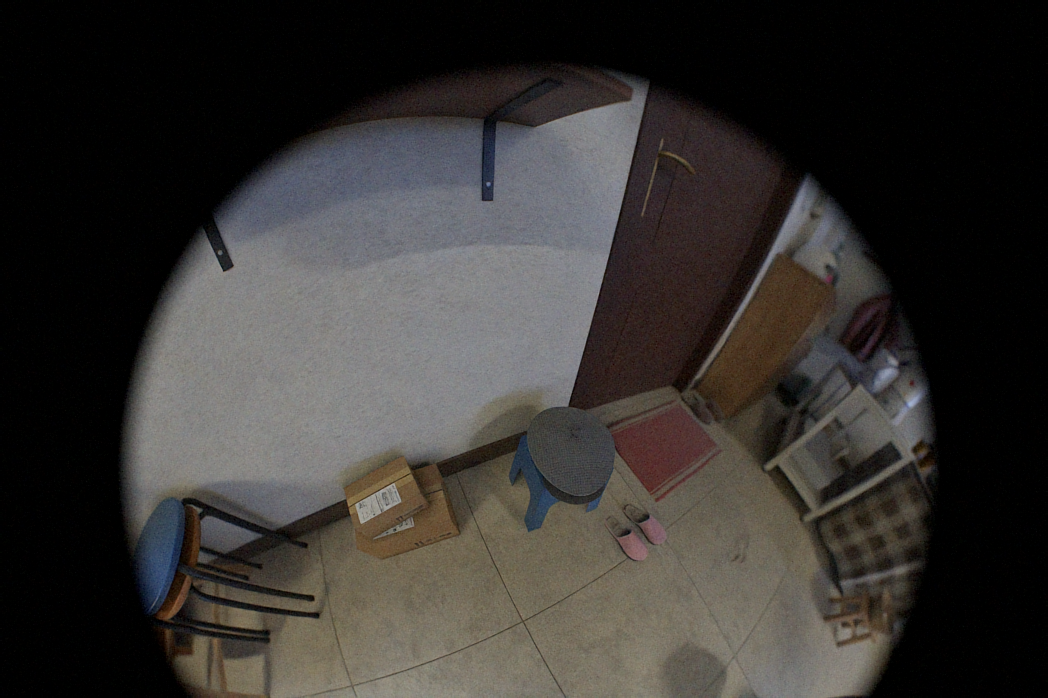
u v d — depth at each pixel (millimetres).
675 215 403
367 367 408
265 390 297
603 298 522
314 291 239
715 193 335
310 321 272
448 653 552
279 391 320
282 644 446
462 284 371
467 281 370
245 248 118
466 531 758
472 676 524
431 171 179
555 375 714
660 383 1240
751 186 294
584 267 436
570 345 634
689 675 529
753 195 325
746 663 526
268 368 275
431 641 564
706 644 583
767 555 766
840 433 953
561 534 781
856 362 861
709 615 639
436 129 124
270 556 591
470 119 124
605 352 823
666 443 1045
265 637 399
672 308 752
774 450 1163
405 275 306
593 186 271
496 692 505
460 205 244
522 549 743
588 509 812
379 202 187
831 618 527
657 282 615
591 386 967
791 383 1565
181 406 174
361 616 566
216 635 235
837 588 645
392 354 418
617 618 641
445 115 107
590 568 725
